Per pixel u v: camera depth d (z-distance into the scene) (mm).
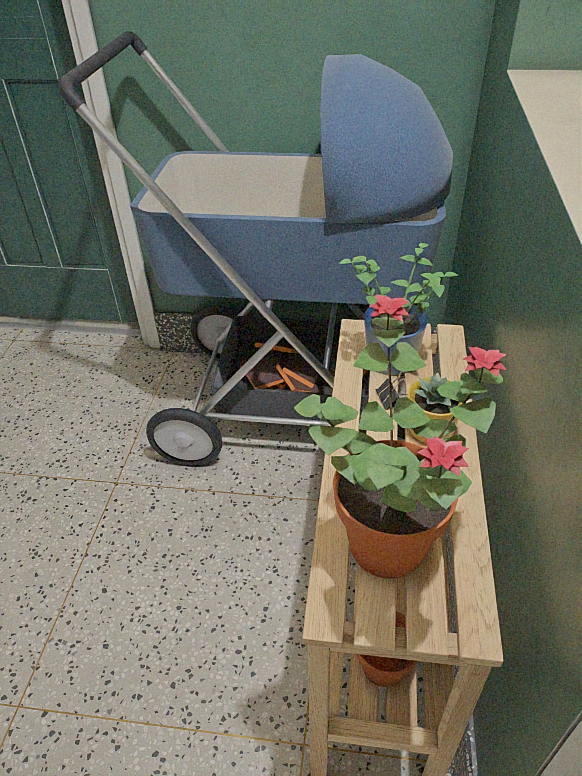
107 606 1475
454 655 786
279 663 1363
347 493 807
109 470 1793
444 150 1297
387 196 1252
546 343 827
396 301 733
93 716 1291
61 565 1562
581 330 694
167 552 1583
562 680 679
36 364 2166
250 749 1236
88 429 1920
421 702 1295
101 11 1525
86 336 2282
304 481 1743
